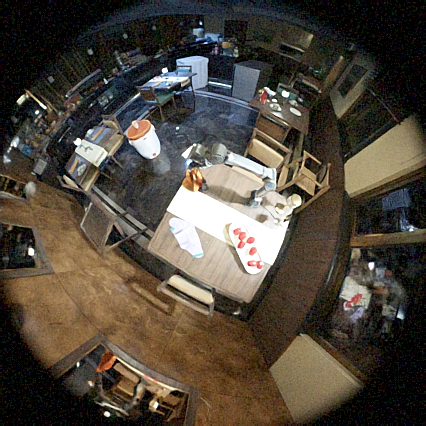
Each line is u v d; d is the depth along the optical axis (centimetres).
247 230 89.3
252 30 165.1
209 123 205.3
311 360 33.3
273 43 194.0
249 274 85.5
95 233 91.4
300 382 25.5
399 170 24.4
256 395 26.8
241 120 208.7
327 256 78.9
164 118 211.4
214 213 94.0
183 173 182.5
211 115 211.0
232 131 201.0
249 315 139.4
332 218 90.9
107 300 59.5
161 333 62.3
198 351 59.2
